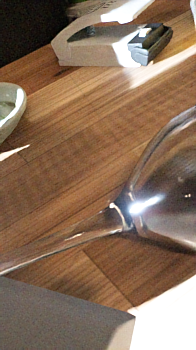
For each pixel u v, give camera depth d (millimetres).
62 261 197
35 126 305
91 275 186
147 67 328
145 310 165
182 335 153
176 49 338
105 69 347
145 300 168
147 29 330
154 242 190
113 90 314
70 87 339
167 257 182
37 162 268
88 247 199
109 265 187
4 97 321
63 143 277
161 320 160
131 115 280
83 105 309
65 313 65
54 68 378
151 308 165
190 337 152
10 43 2292
